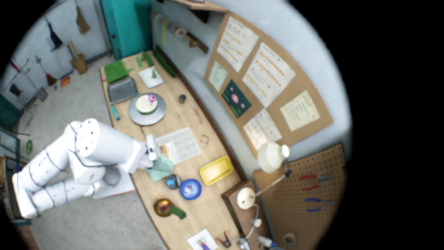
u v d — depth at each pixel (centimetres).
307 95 23.7
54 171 30.3
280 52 25.7
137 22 93.3
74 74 224.0
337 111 13.7
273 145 37.3
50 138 172.0
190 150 89.9
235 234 70.6
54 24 97.8
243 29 33.1
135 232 138.9
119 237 134.0
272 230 58.7
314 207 25.1
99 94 204.1
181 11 56.7
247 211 64.6
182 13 57.4
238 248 66.2
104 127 29.0
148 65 115.9
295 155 37.1
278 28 20.4
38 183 26.5
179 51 89.3
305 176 29.6
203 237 69.8
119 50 109.6
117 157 33.5
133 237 136.0
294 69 24.3
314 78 18.7
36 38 89.7
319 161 23.8
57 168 30.8
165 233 70.8
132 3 68.8
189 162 87.2
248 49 37.7
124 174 96.5
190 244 67.9
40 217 120.3
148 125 94.4
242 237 65.7
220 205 78.2
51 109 191.8
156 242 135.8
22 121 179.0
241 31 34.6
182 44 80.1
